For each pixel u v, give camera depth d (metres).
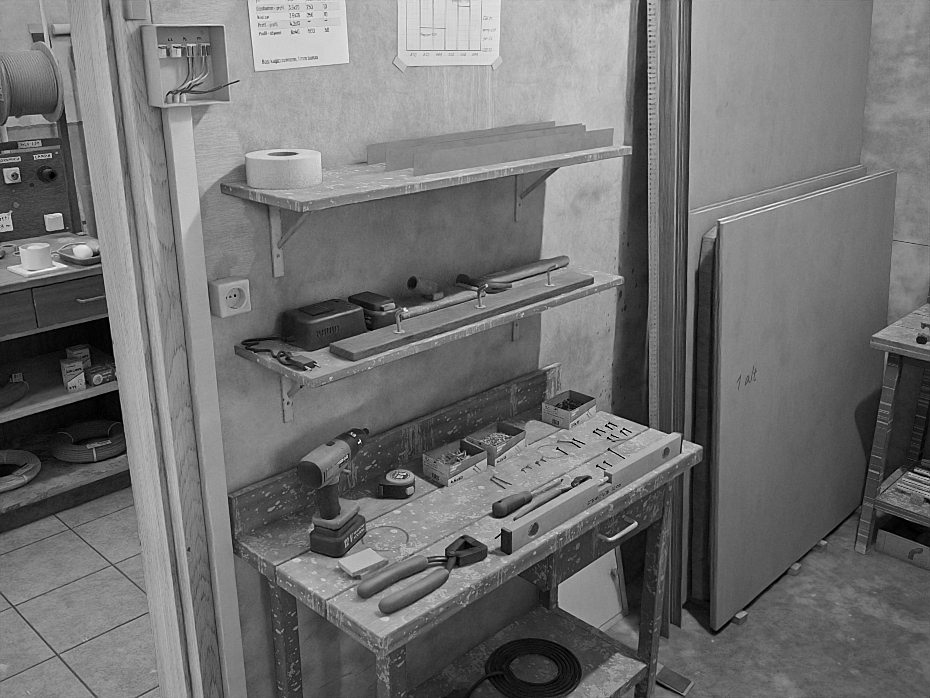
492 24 1.983
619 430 2.257
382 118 1.832
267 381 1.786
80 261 3.285
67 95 5.609
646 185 2.559
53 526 3.386
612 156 2.007
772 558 2.989
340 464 1.687
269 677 1.983
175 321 1.611
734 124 2.644
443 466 1.980
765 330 2.699
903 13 3.163
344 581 1.657
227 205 1.629
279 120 1.663
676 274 2.538
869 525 3.185
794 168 2.963
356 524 1.770
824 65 2.982
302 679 2.057
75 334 3.901
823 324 2.987
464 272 2.113
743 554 2.830
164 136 1.511
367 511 1.889
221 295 1.621
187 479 1.709
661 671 2.623
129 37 1.432
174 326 1.612
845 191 2.949
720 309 2.501
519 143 1.843
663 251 2.462
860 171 3.280
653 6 2.260
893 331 3.023
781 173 2.905
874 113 3.311
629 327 2.675
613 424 2.280
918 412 3.372
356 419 1.982
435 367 2.121
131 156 1.512
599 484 1.922
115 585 3.041
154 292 1.574
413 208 1.951
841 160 3.208
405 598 1.576
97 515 3.461
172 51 1.467
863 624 2.858
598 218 2.435
